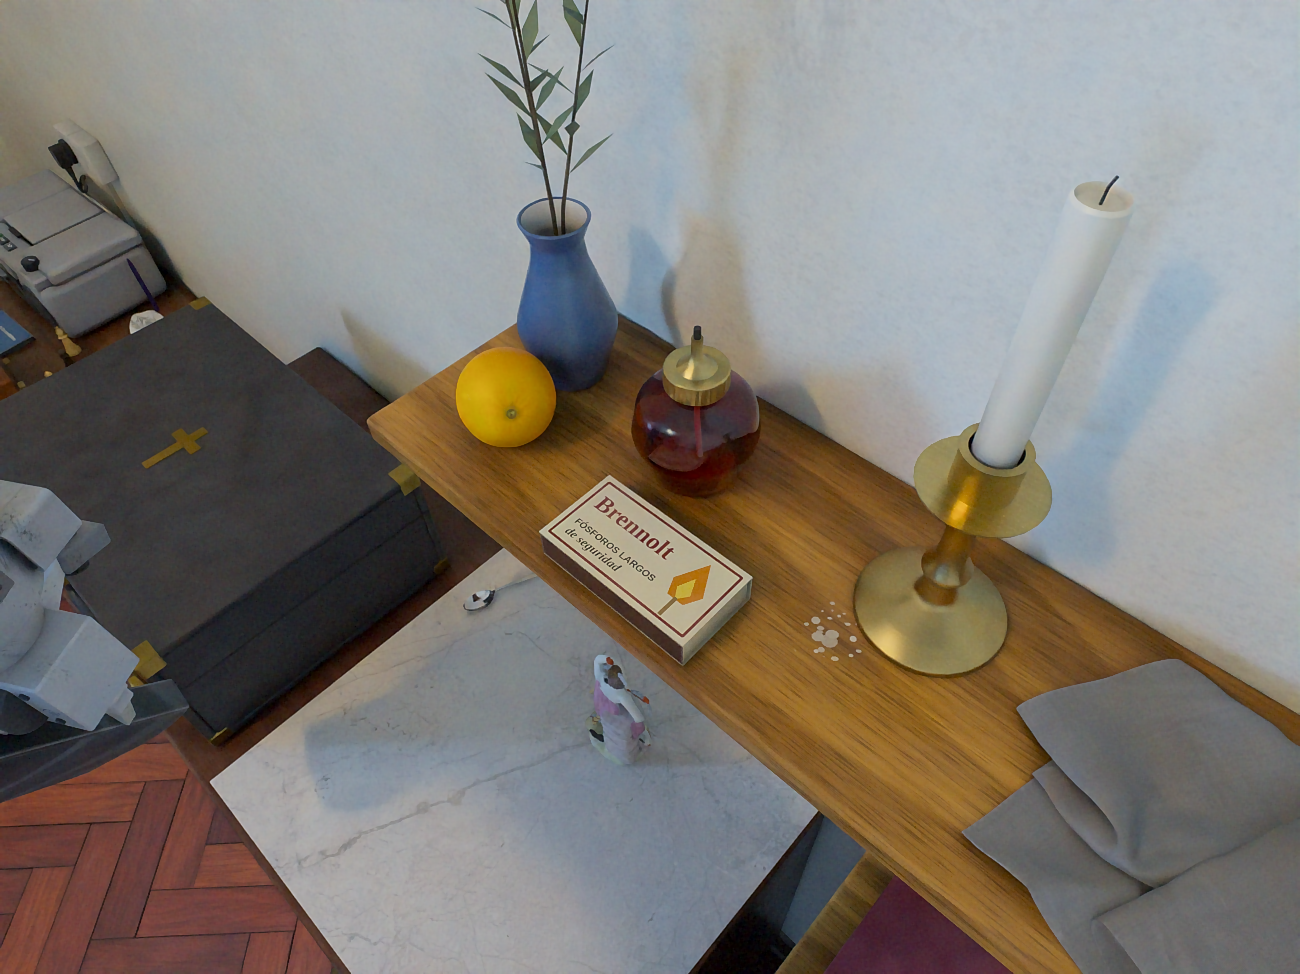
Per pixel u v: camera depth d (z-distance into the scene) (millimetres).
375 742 858
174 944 1477
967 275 421
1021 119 358
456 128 665
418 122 699
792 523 520
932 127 388
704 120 482
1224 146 313
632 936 738
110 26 1088
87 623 512
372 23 661
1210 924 356
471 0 562
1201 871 367
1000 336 429
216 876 1547
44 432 916
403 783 830
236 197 1137
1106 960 363
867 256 458
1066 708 431
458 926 747
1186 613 449
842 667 457
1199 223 334
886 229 439
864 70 395
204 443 898
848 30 389
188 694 789
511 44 560
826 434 569
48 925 1503
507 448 567
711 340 596
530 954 731
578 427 577
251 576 787
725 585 467
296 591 824
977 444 369
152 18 972
